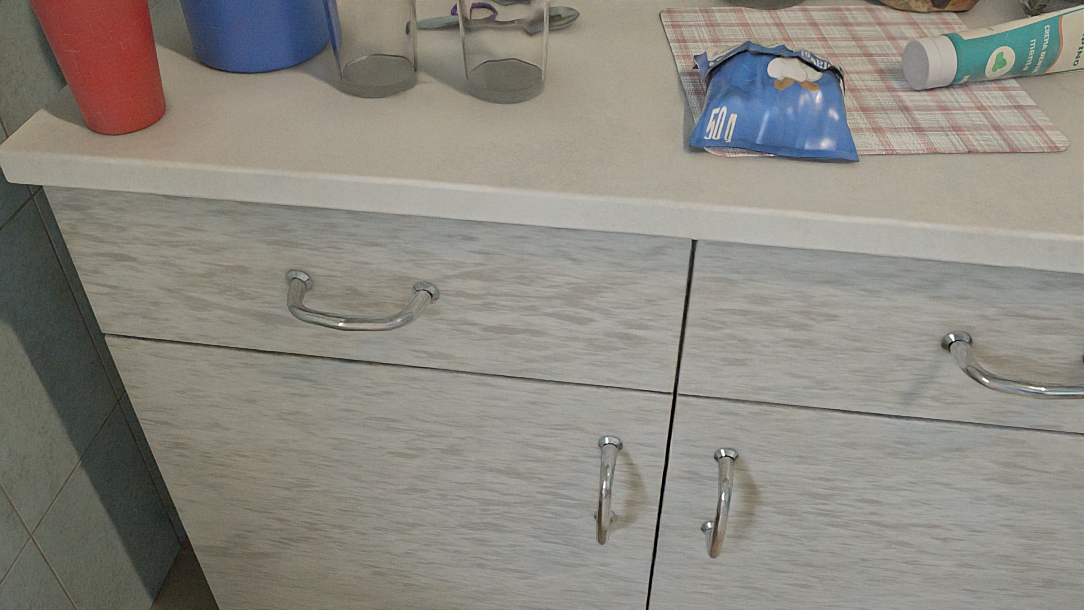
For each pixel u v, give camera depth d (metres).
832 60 0.720
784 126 0.610
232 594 1.009
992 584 0.810
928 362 0.657
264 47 0.693
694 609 0.898
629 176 0.599
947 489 0.739
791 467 0.748
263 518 0.903
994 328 0.629
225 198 0.626
